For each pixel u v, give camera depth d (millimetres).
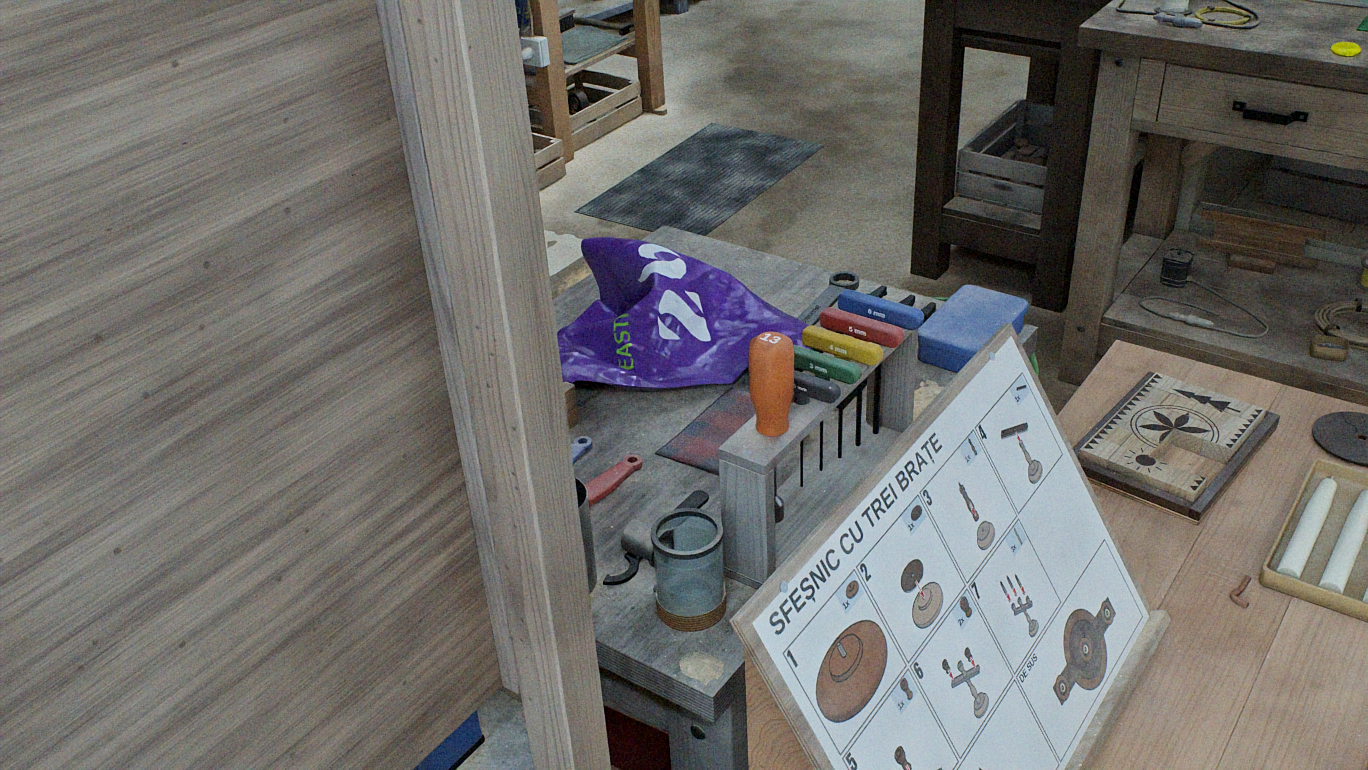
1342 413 1445
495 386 793
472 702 952
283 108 658
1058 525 1104
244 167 649
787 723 849
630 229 3815
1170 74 2533
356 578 807
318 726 817
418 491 832
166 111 604
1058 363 3093
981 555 1020
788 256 3622
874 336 1302
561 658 916
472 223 729
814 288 1756
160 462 658
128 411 634
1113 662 1119
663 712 1286
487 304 757
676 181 4079
